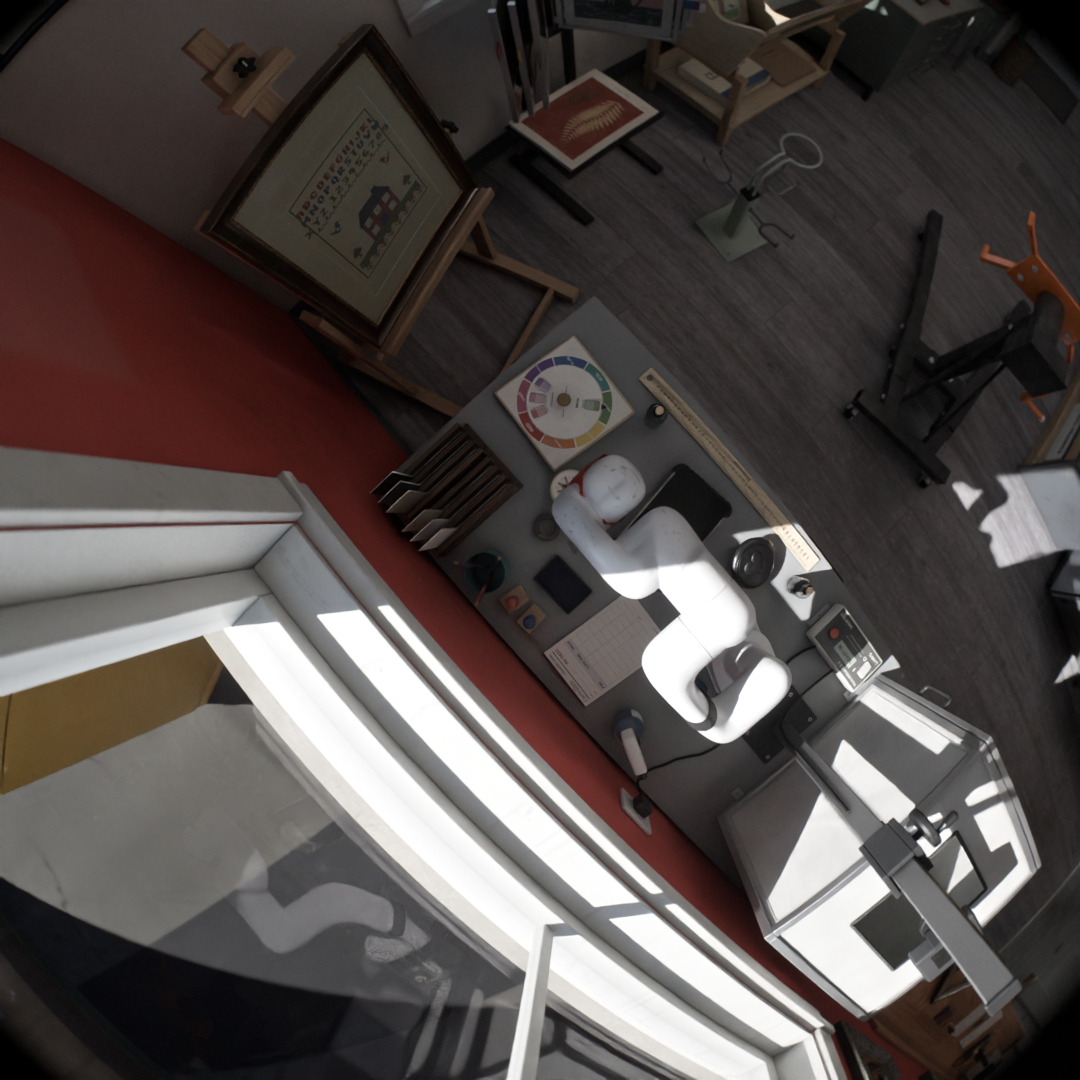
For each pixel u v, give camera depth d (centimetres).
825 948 71.1
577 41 155.3
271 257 94.5
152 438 57.3
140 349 68.3
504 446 120.1
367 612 77.2
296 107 75.7
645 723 118.6
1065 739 176.3
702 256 191.5
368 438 159.8
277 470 85.3
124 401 56.2
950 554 184.3
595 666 118.7
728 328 191.5
